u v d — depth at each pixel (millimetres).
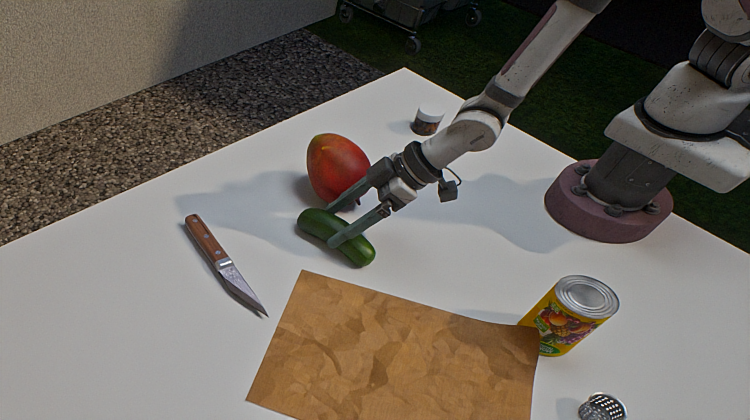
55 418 728
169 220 940
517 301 810
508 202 933
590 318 670
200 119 2464
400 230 904
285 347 778
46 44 2191
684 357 744
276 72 2665
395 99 1121
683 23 2754
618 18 2808
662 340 761
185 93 2590
